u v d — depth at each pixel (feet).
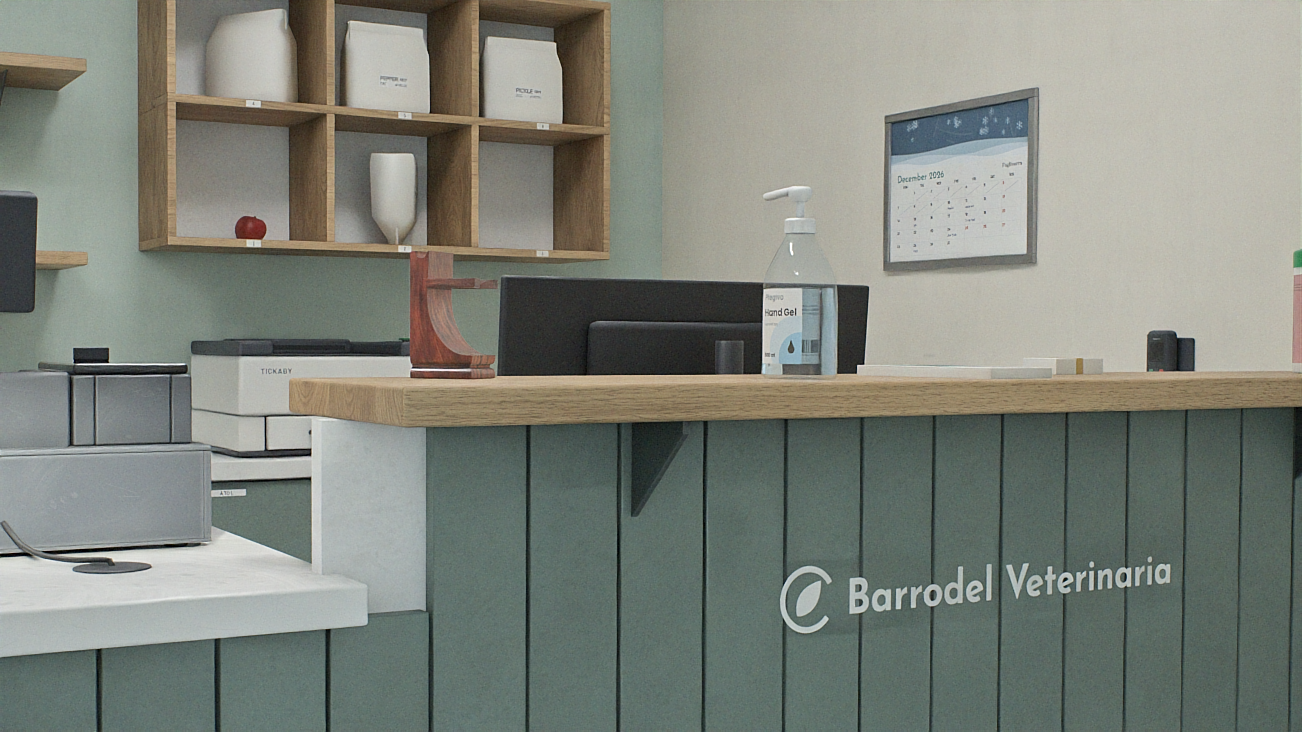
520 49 12.472
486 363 5.446
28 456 5.296
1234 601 6.877
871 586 5.914
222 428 10.953
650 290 6.664
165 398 5.606
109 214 11.521
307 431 10.827
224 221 11.901
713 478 5.562
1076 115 9.594
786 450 5.720
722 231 12.954
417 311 5.417
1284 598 7.034
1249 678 6.938
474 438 5.115
